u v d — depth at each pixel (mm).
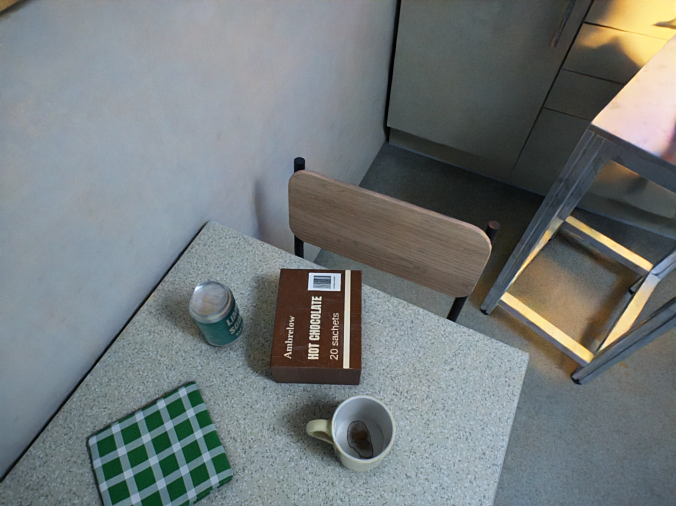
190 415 648
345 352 634
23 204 509
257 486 609
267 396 675
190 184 787
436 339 725
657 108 898
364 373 694
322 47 1075
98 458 617
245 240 830
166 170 714
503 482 1276
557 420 1368
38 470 621
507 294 1448
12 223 506
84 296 649
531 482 1276
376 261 922
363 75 1426
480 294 1604
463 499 601
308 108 1130
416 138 1924
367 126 1680
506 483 1275
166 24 605
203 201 845
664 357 1478
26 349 589
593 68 1333
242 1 734
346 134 1485
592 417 1373
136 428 641
